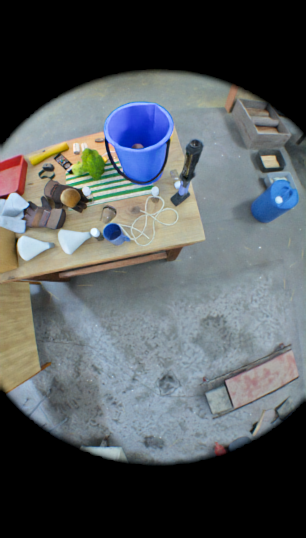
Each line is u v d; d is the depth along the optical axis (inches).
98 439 57.74
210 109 75.75
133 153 24.56
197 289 65.06
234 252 66.75
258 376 57.26
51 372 61.23
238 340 62.65
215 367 61.48
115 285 65.34
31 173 34.72
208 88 78.12
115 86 78.49
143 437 58.04
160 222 32.83
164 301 64.55
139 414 59.34
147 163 27.23
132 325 63.51
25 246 28.62
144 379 61.06
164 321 63.66
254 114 69.01
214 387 60.53
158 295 64.83
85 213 33.39
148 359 61.98
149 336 63.01
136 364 61.76
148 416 59.23
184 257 66.58
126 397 60.19
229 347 62.36
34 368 52.02
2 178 34.59
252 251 66.79
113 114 24.43
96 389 60.54
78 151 34.21
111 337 62.99
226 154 72.24
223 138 73.37
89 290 65.14
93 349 62.44
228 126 74.34
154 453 56.95
